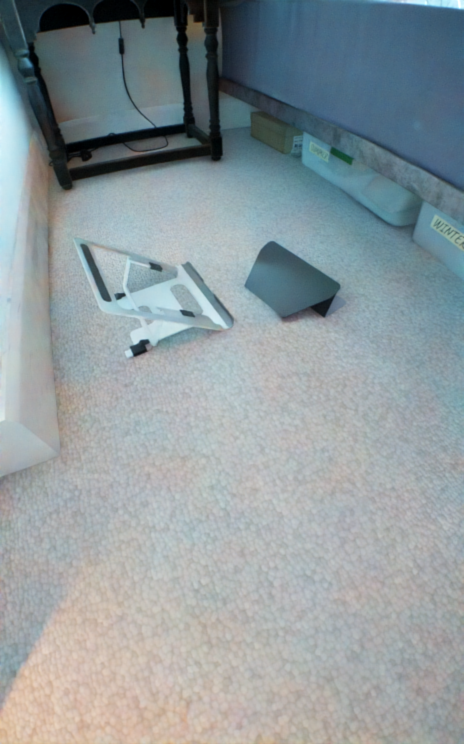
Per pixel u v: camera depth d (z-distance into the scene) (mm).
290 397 562
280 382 582
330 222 935
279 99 907
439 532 423
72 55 1075
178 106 1375
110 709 305
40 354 555
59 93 1160
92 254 589
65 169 1041
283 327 665
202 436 517
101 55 1116
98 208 1001
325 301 665
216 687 323
